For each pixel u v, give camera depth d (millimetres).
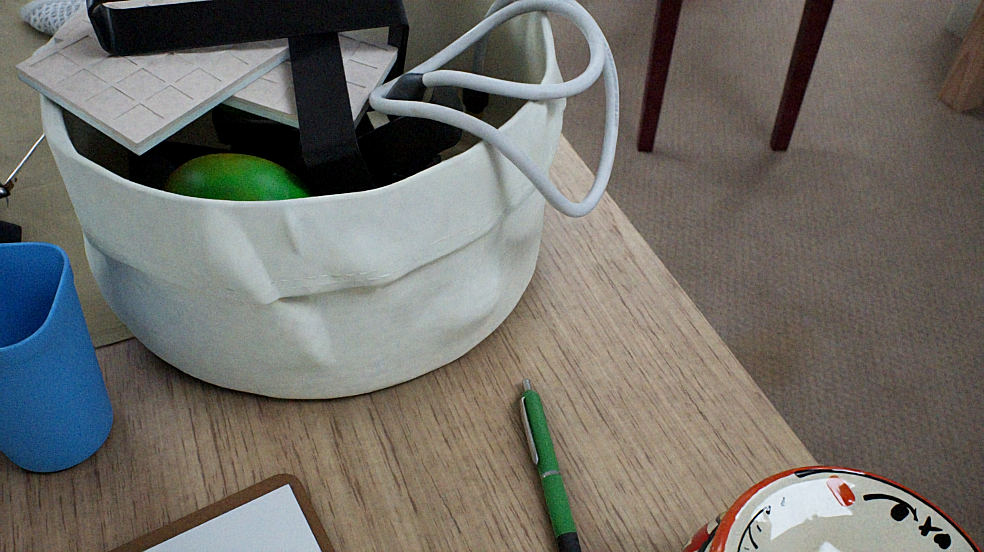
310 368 422
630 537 400
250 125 531
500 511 409
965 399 1386
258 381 435
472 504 412
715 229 1658
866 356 1445
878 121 1902
